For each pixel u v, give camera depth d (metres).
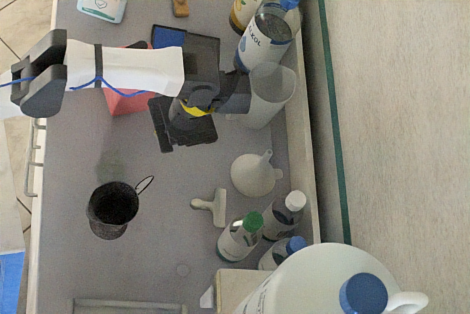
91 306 1.382
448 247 1.080
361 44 1.417
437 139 1.135
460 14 1.098
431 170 1.144
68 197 1.461
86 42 1.612
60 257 1.408
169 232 1.487
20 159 2.410
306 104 1.584
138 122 1.567
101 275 1.415
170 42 1.651
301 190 1.541
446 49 1.129
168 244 1.476
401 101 1.253
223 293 1.282
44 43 1.220
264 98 1.672
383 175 1.292
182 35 1.666
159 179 1.527
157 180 1.525
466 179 1.052
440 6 1.154
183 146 1.572
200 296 1.450
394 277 1.223
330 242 1.475
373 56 1.365
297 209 1.421
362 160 1.374
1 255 1.449
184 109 1.345
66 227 1.435
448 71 1.120
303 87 1.599
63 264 1.404
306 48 1.685
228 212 1.538
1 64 2.528
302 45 1.710
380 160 1.307
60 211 1.445
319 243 1.460
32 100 1.223
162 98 1.439
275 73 1.708
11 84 1.248
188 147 1.574
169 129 1.416
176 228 1.494
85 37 1.616
